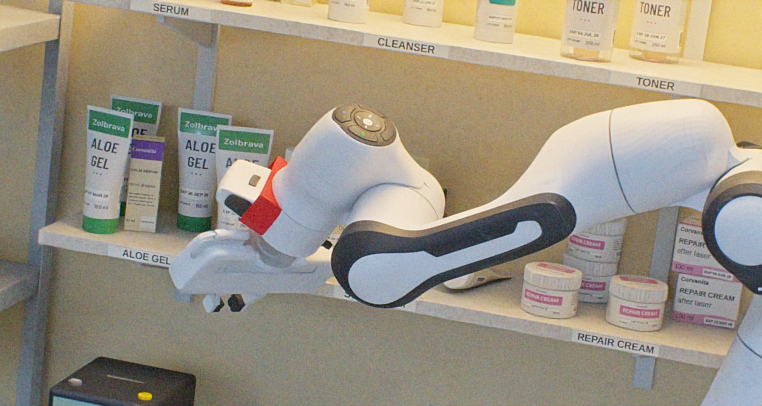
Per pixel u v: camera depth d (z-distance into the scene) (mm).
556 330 2132
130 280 2501
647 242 2322
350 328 2437
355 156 1928
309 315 2448
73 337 2536
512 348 2389
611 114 1897
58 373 2551
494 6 2161
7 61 2488
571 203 1869
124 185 2379
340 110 1950
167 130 2451
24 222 2524
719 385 1891
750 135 2269
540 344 2379
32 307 2502
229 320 2476
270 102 2409
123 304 2510
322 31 2137
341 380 2453
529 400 2395
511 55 2089
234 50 2409
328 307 2439
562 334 2131
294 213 1981
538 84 2321
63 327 2537
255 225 2003
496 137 2345
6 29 2235
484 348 2398
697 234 2193
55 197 2459
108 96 2462
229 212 2266
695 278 2200
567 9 2110
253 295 2127
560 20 2300
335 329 2443
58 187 2503
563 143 1890
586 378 2372
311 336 2452
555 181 1867
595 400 2374
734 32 2252
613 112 1893
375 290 1906
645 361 2335
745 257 1782
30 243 2486
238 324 2474
